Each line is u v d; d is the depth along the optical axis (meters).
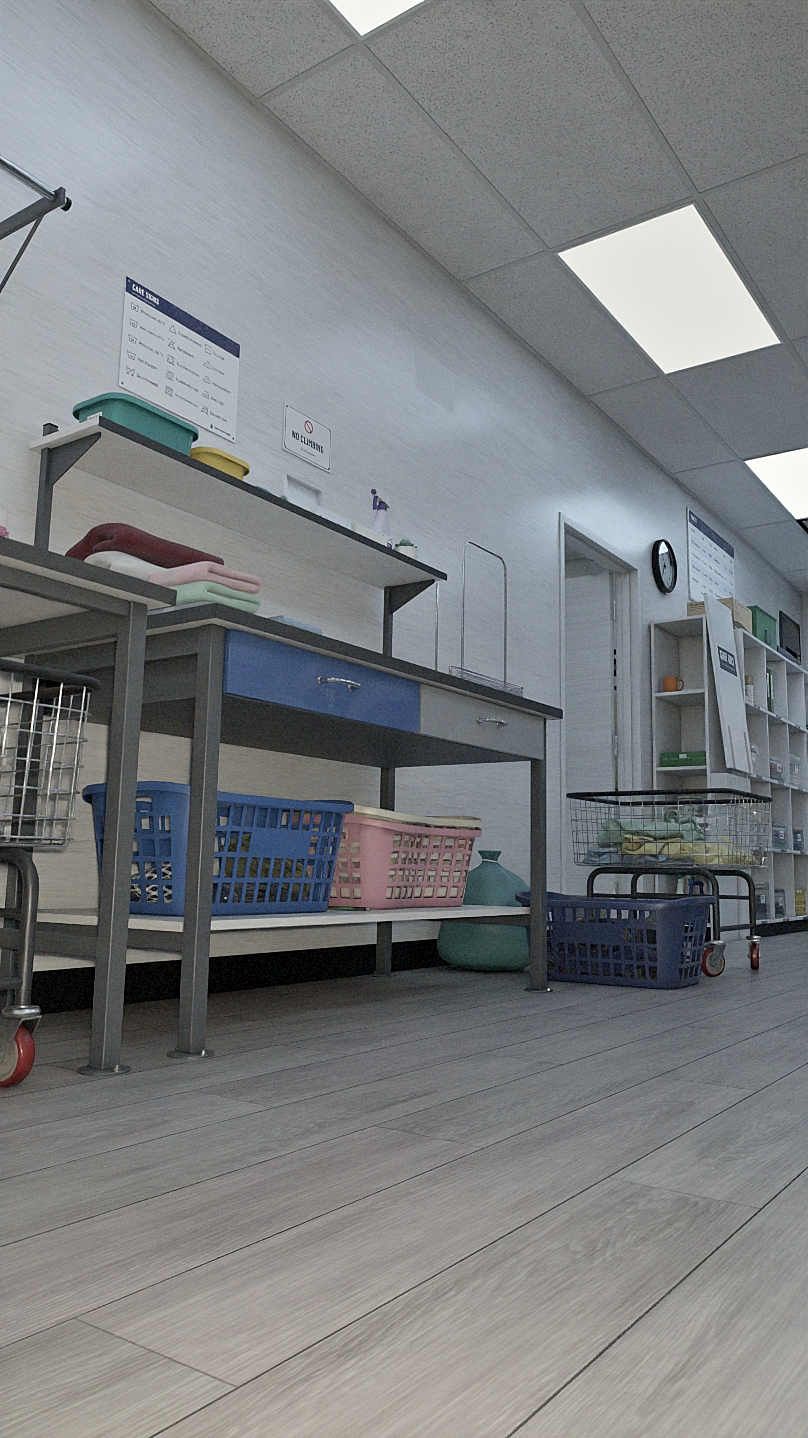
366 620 3.553
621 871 3.812
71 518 2.557
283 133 3.369
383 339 3.768
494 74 3.119
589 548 5.275
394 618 3.695
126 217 2.779
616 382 5.062
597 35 2.964
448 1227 1.012
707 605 5.588
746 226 3.826
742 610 6.120
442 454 4.054
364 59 3.071
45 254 2.550
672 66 3.075
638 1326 0.799
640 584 5.688
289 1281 0.873
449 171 3.556
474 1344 0.763
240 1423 0.649
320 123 3.339
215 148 3.092
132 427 2.433
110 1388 0.689
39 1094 1.557
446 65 3.088
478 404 4.326
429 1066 1.838
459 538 4.115
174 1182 1.138
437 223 3.844
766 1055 2.017
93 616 1.916
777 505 6.691
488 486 4.345
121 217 2.764
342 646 2.281
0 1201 1.064
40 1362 0.723
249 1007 2.562
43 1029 2.164
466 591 4.130
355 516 3.544
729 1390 0.702
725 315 4.429
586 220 3.809
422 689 2.589
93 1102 1.512
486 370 4.406
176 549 2.426
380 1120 1.437
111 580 1.760
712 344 4.673
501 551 4.399
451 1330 0.785
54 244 2.575
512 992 2.986
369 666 2.412
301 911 2.413
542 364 4.871
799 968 3.948
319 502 3.228
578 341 4.678
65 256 2.600
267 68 3.113
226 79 3.156
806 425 5.503
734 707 5.649
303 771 3.218
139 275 2.802
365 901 2.709
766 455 5.899
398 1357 0.740
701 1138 1.372
